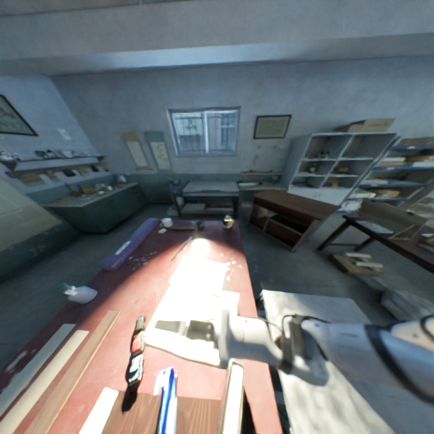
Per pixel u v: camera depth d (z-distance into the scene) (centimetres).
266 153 228.6
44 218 166.5
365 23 91.3
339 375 41.5
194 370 42.9
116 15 93.7
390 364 15.5
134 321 55.4
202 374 42.1
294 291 124.6
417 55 146.4
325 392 38.7
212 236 108.6
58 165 184.1
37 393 39.2
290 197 171.6
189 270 78.3
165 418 34.0
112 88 177.9
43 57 110.1
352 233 206.4
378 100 174.0
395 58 148.6
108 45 103.6
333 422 34.5
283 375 41.7
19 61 114.4
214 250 93.5
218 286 68.8
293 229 152.5
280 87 169.6
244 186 243.0
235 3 88.2
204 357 45.5
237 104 183.7
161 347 47.9
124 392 39.0
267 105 182.9
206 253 91.0
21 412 36.4
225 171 256.2
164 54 109.2
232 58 115.5
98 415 35.8
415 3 85.2
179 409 36.3
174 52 107.2
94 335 50.5
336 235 147.4
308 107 182.4
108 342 49.5
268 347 23.0
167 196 307.8
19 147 148.5
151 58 113.7
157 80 170.4
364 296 119.4
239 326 25.8
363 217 130.5
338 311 57.7
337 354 19.0
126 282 71.9
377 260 156.7
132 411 36.2
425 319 20.6
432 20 89.3
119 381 41.1
